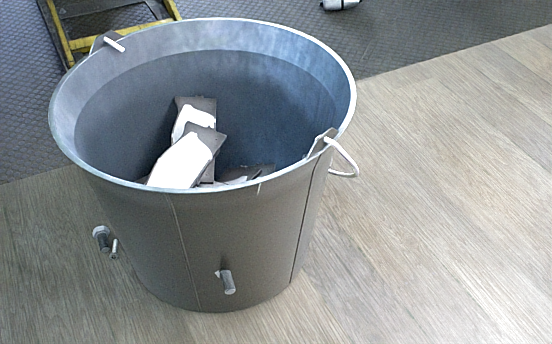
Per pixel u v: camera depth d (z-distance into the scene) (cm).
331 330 79.1
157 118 89.7
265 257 75.1
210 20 86.3
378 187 97.4
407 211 93.7
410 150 103.6
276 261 77.1
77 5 323.8
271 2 324.5
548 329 78.7
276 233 72.8
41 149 243.4
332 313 81.0
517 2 320.3
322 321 80.1
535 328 78.9
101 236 89.2
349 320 80.2
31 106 263.5
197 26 86.5
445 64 121.5
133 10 320.8
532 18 308.6
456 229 91.0
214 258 72.3
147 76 86.5
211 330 79.4
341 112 75.1
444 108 111.5
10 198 97.0
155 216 67.5
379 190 97.0
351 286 84.0
